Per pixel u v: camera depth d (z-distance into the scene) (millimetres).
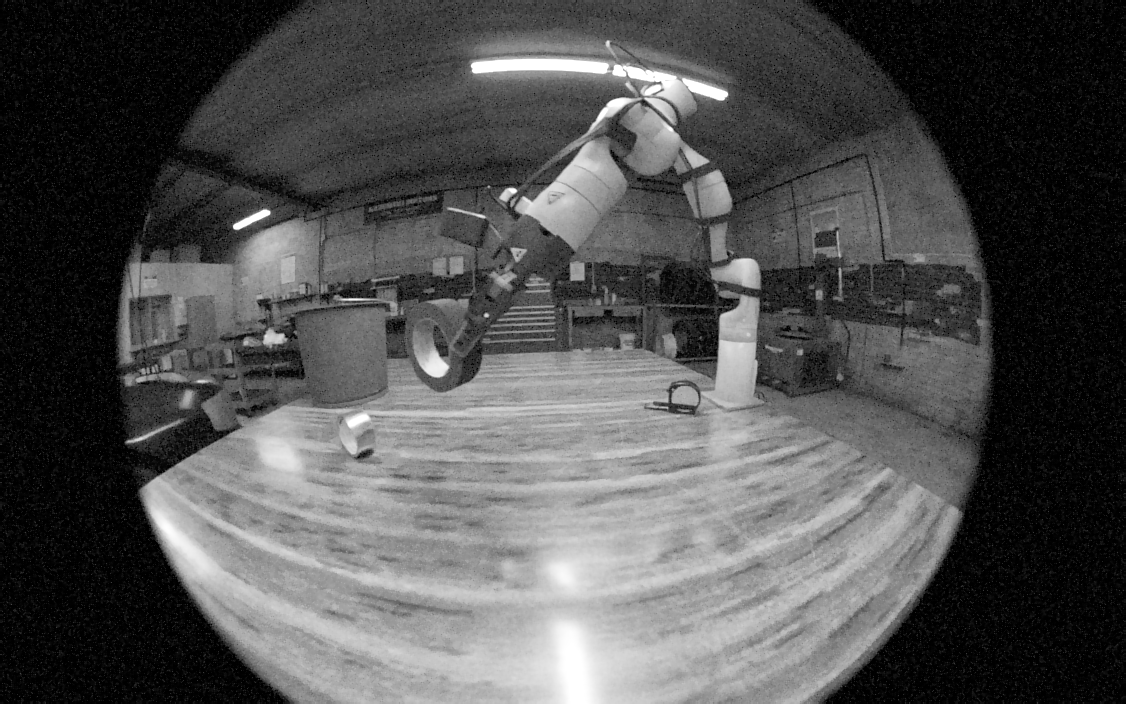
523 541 257
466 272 4245
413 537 247
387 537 240
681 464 384
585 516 294
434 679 100
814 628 93
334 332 581
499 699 93
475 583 199
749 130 2304
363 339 645
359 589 165
